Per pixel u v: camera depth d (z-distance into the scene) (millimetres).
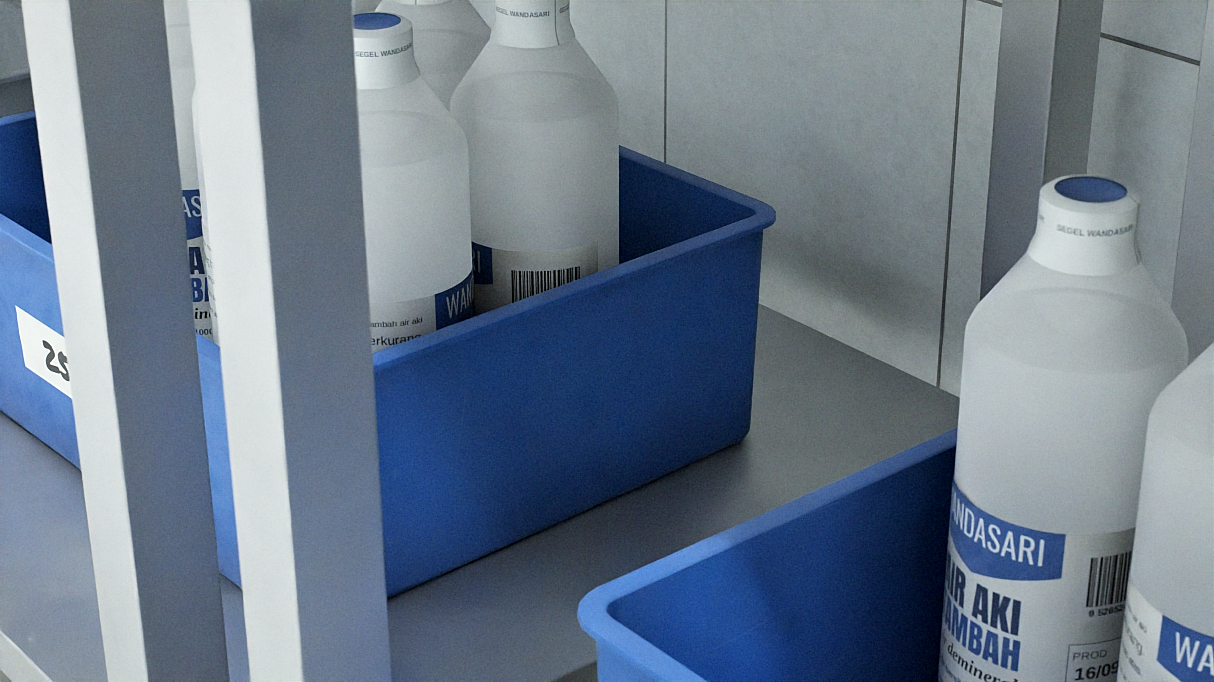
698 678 714
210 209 642
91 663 952
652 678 733
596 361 1031
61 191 726
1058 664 805
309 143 618
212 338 1127
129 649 797
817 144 1304
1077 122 1045
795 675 841
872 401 1175
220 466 975
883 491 840
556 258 1019
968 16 1178
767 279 1377
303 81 609
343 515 674
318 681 691
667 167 1136
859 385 1192
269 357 639
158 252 734
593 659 953
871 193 1278
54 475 1106
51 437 1118
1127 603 760
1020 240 1065
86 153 704
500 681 938
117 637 803
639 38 1410
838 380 1198
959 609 824
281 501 660
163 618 789
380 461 959
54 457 1123
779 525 805
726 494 1084
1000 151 1059
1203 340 993
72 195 720
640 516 1065
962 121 1204
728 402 1109
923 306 1271
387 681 711
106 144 707
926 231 1251
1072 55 1024
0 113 1415
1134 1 1088
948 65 1200
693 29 1364
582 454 1048
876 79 1248
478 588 1006
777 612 821
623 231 1170
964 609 821
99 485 774
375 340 973
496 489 1015
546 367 1009
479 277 1032
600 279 1007
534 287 1024
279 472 655
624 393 1053
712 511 1069
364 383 661
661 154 1426
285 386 642
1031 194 1051
